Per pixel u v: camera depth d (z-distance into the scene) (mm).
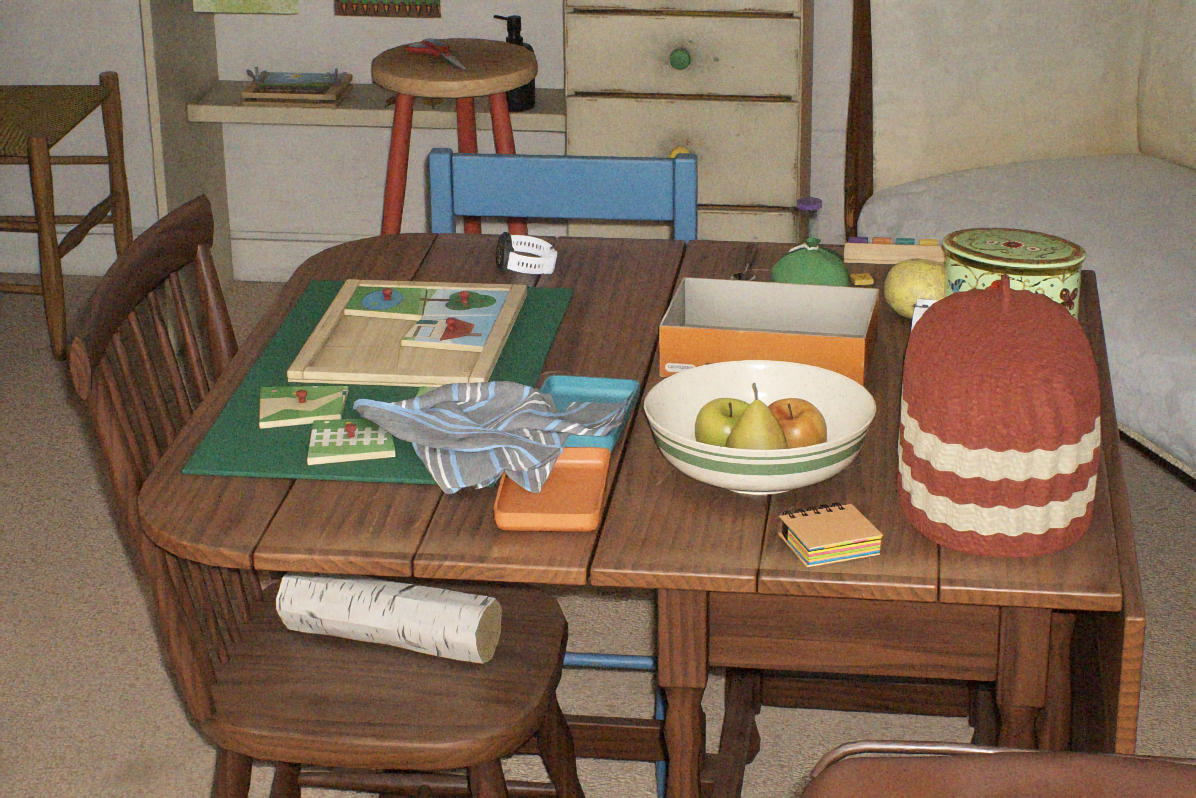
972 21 4366
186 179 4868
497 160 3312
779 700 3381
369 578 2828
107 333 2582
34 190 4700
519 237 3149
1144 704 3569
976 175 4406
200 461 2586
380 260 3167
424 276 3109
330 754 2642
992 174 4402
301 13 5004
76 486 4300
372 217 5157
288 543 2418
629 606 3866
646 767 3428
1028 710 2404
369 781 3090
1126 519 2494
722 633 2427
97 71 5111
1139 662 2320
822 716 3549
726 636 2427
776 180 4548
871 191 4453
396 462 2576
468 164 3319
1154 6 4530
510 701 2704
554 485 2522
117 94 5072
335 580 2821
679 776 2493
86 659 3730
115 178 5134
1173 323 3750
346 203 5152
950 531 2381
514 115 4764
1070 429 2344
